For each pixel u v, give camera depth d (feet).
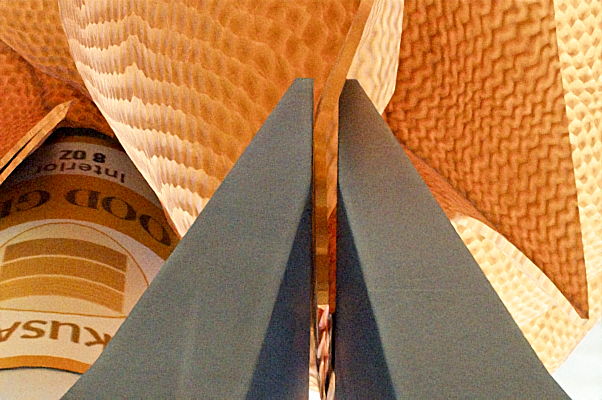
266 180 0.362
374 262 0.334
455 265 0.333
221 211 0.350
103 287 0.770
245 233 0.343
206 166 0.453
